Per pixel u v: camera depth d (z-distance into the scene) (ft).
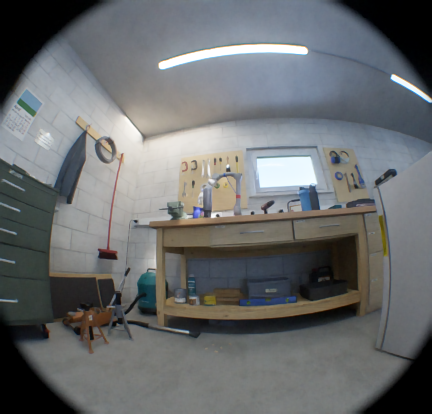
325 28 2.424
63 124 3.326
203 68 4.834
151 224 4.463
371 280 3.139
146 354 2.388
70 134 3.713
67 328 2.337
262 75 5.095
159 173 7.627
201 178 7.016
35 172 2.609
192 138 7.827
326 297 3.541
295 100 6.146
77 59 2.806
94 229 5.000
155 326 3.771
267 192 6.725
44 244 2.015
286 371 1.808
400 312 1.203
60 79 2.536
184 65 4.626
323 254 5.526
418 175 1.128
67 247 3.739
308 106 6.355
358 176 5.822
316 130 6.838
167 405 1.097
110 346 2.329
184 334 3.640
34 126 2.243
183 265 6.018
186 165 7.118
